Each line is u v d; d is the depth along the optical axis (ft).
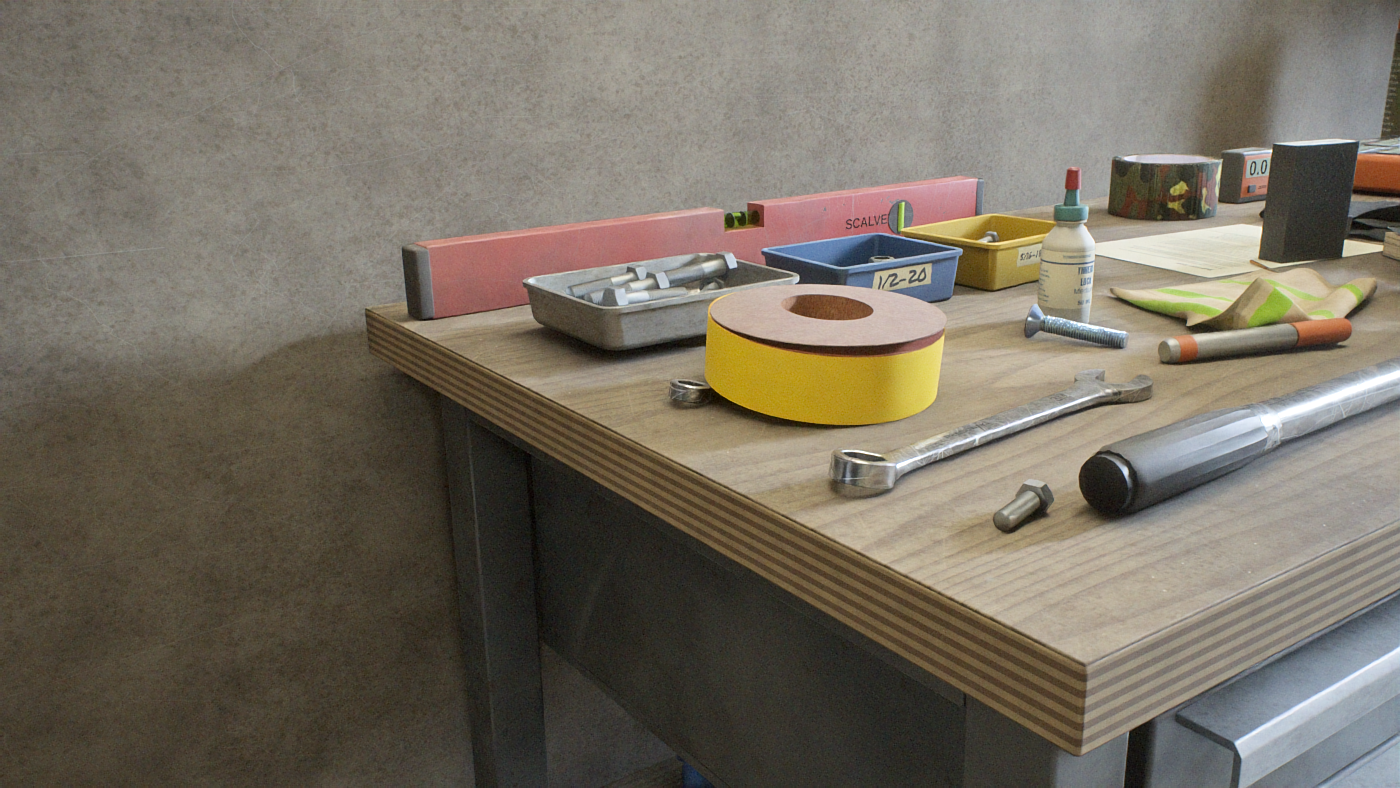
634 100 3.515
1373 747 2.185
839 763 2.299
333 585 3.329
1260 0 5.155
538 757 3.449
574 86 3.393
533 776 3.455
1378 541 1.699
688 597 2.649
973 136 4.358
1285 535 1.670
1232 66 5.154
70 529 2.906
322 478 3.237
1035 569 1.580
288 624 3.281
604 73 3.438
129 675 3.069
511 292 3.094
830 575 1.703
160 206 2.850
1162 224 4.132
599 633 3.053
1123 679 1.401
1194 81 5.028
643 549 2.777
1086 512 1.758
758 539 1.836
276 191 2.993
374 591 3.406
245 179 2.945
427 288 2.958
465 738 3.702
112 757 3.094
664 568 2.713
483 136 3.272
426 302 2.965
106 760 3.088
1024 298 3.096
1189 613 1.459
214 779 3.266
